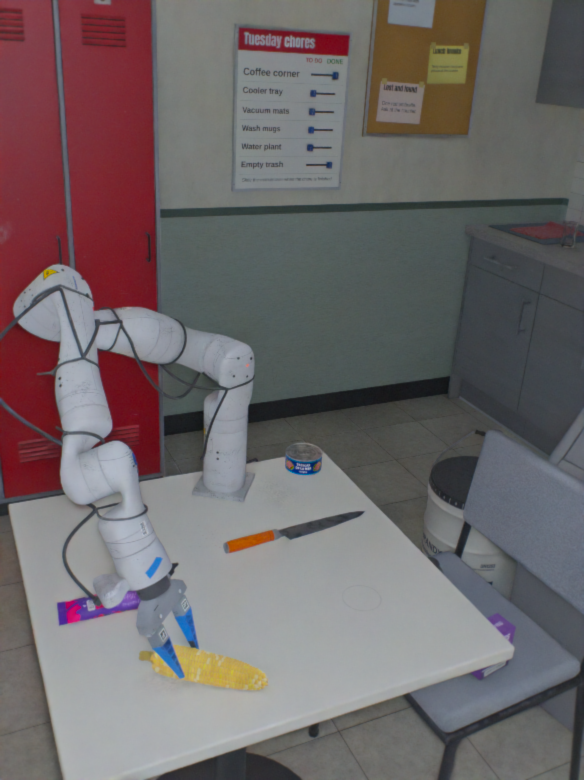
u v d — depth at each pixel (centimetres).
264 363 353.0
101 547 145.0
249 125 304.9
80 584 110.4
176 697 112.7
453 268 376.7
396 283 366.1
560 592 166.4
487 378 369.2
